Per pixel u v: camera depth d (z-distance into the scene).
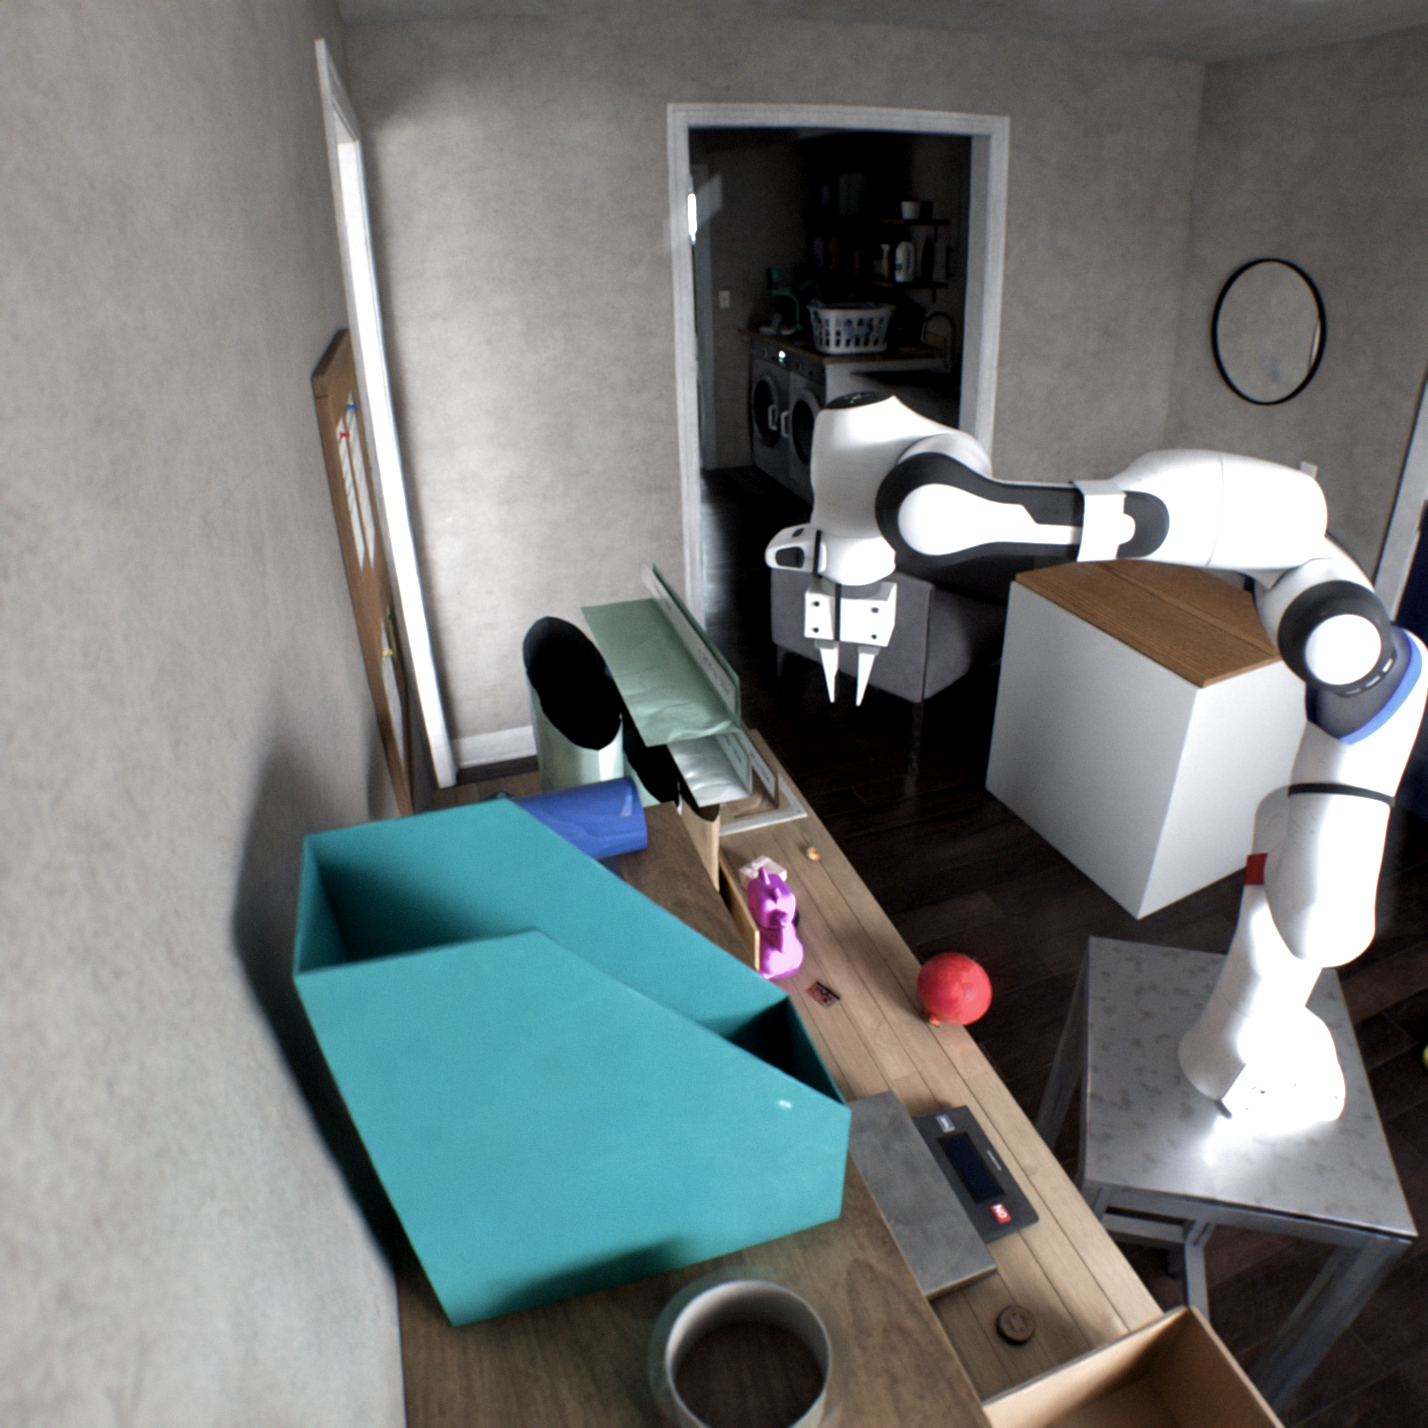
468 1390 0.418
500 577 3.127
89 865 0.225
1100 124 3.018
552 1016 0.360
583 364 2.892
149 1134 0.222
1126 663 2.420
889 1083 1.098
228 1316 0.240
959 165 4.192
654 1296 0.467
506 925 0.443
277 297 0.709
